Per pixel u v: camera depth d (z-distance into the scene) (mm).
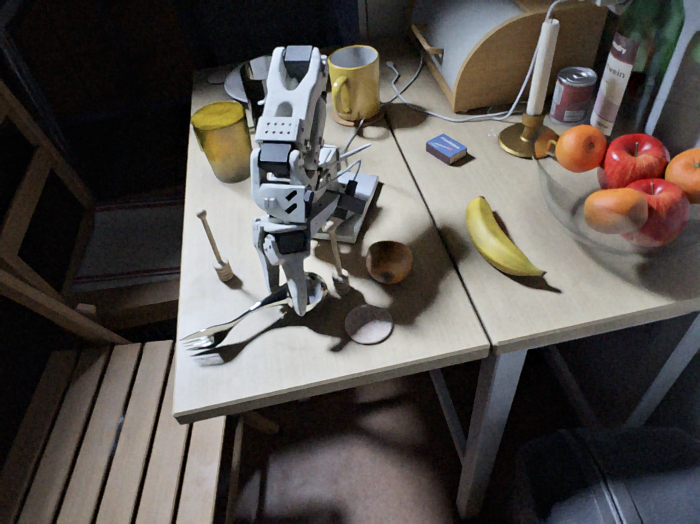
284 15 2624
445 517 1097
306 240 548
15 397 1409
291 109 561
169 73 2318
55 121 1343
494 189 708
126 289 1037
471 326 553
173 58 2274
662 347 725
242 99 914
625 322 553
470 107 847
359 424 1262
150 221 1167
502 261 581
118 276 1056
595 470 589
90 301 1023
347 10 1236
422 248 641
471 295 586
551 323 546
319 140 572
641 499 557
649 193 577
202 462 770
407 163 782
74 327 902
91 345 980
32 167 1034
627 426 868
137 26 2154
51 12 2056
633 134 614
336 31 1503
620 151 603
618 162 600
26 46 2126
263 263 580
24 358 1500
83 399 866
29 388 1425
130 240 1133
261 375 535
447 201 700
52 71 2215
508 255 579
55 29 2103
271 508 1142
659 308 548
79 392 877
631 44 633
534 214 666
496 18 794
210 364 550
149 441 805
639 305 551
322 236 663
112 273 1063
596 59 871
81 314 911
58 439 819
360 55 846
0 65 2159
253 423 1202
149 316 1049
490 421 744
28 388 1425
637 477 578
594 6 758
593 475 585
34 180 1026
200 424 814
